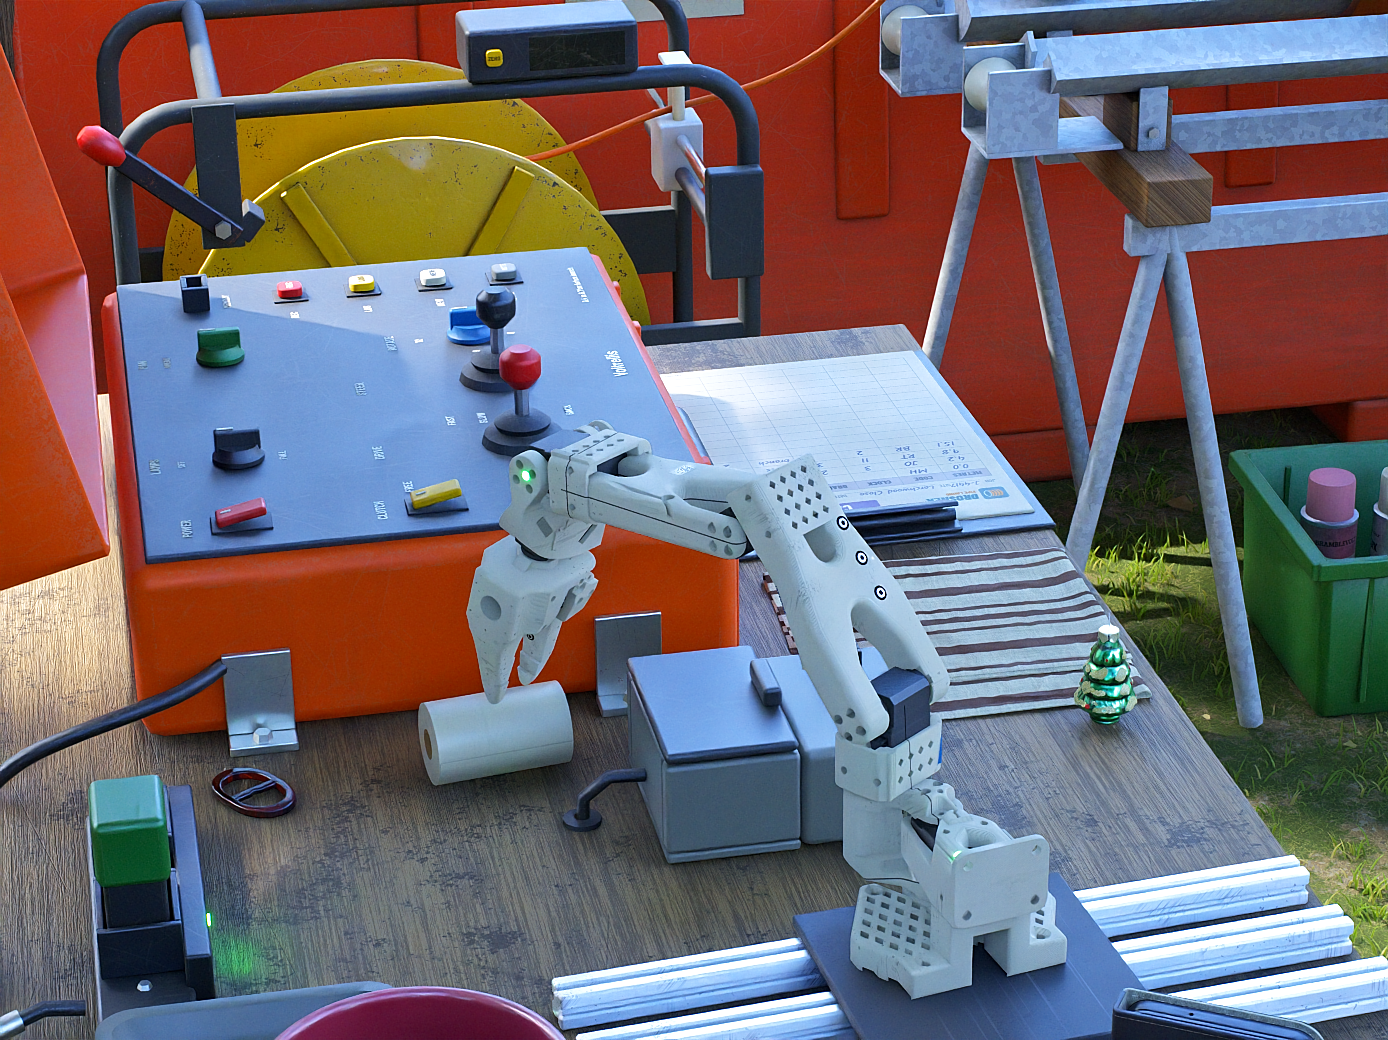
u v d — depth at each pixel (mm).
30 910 1712
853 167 4005
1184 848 1754
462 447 1973
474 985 1640
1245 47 3347
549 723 1820
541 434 1968
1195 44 3341
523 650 1815
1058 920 1639
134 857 1605
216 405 2039
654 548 1885
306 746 1873
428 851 1763
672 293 4000
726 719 1749
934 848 1574
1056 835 1768
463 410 2026
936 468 2209
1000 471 2203
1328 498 3633
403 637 1876
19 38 3754
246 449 1947
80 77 3784
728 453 2238
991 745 1863
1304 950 1644
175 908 1636
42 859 1760
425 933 1686
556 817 1794
